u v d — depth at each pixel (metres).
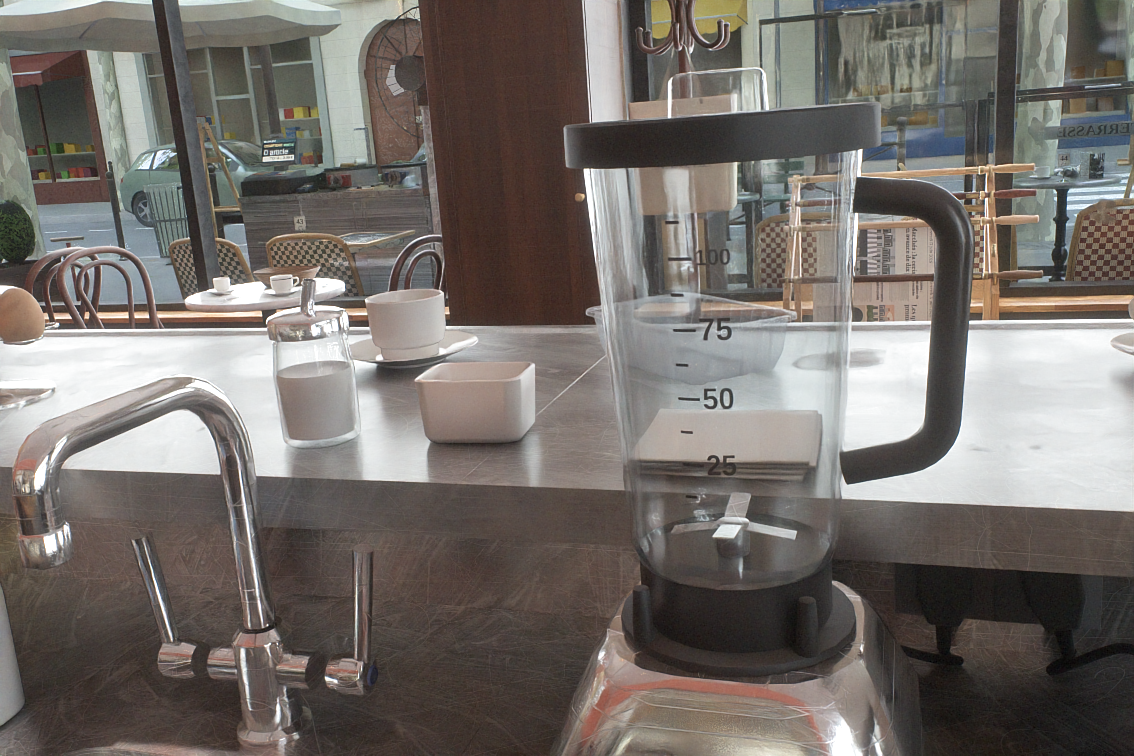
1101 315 3.623
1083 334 1.022
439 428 0.815
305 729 0.772
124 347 1.318
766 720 0.461
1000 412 0.800
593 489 0.700
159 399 0.644
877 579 0.831
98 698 0.844
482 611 0.941
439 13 3.603
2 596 0.816
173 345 1.308
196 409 0.686
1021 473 0.673
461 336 1.160
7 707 0.816
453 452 0.800
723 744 0.465
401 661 0.864
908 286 3.343
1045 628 0.765
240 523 0.734
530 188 3.656
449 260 3.806
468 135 3.677
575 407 0.898
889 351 1.012
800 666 0.476
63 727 0.806
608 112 3.740
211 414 0.698
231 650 0.771
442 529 0.743
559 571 0.915
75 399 1.061
